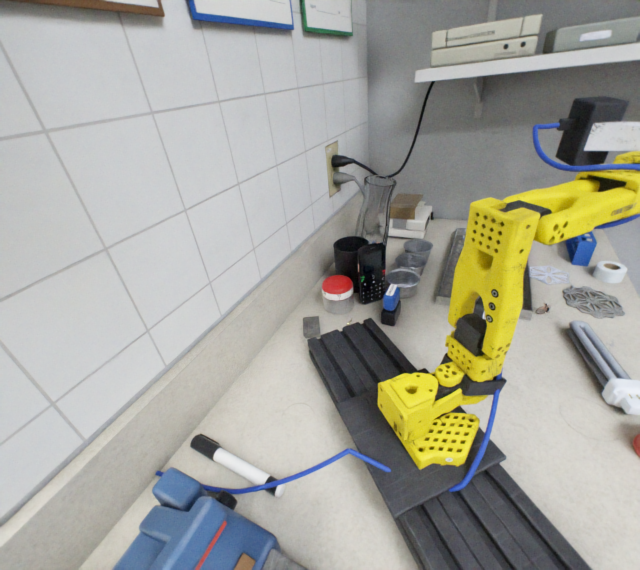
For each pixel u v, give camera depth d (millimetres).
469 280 298
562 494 341
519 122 786
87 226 302
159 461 405
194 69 380
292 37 540
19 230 258
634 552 296
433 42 584
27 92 249
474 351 319
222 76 419
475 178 893
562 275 664
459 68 547
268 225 563
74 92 277
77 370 315
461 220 945
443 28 757
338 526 338
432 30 768
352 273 664
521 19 520
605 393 421
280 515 353
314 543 328
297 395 484
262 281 582
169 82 354
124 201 330
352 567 309
